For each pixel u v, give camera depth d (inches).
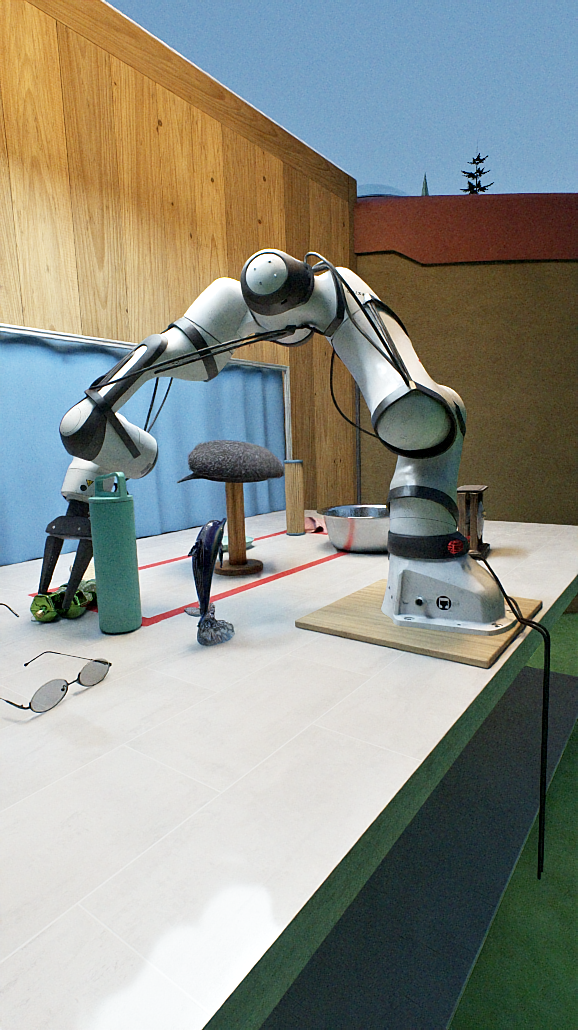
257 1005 13.14
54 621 39.11
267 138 92.71
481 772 53.40
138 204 72.99
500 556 55.15
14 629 37.66
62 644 34.48
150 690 27.61
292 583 47.36
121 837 17.32
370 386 34.22
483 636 32.17
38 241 62.56
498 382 119.11
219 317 37.46
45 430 61.48
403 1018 31.08
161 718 24.75
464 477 122.00
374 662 30.15
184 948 13.44
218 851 16.59
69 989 12.52
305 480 107.15
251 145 89.69
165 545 67.16
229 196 86.34
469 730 26.58
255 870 15.81
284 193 97.11
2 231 59.37
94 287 68.51
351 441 120.21
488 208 113.21
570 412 120.87
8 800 19.33
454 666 29.29
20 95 60.09
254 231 91.42
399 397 30.93
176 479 77.74
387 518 56.48
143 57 72.34
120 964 13.08
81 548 39.04
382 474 123.28
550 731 60.31
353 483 121.91
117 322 71.43
